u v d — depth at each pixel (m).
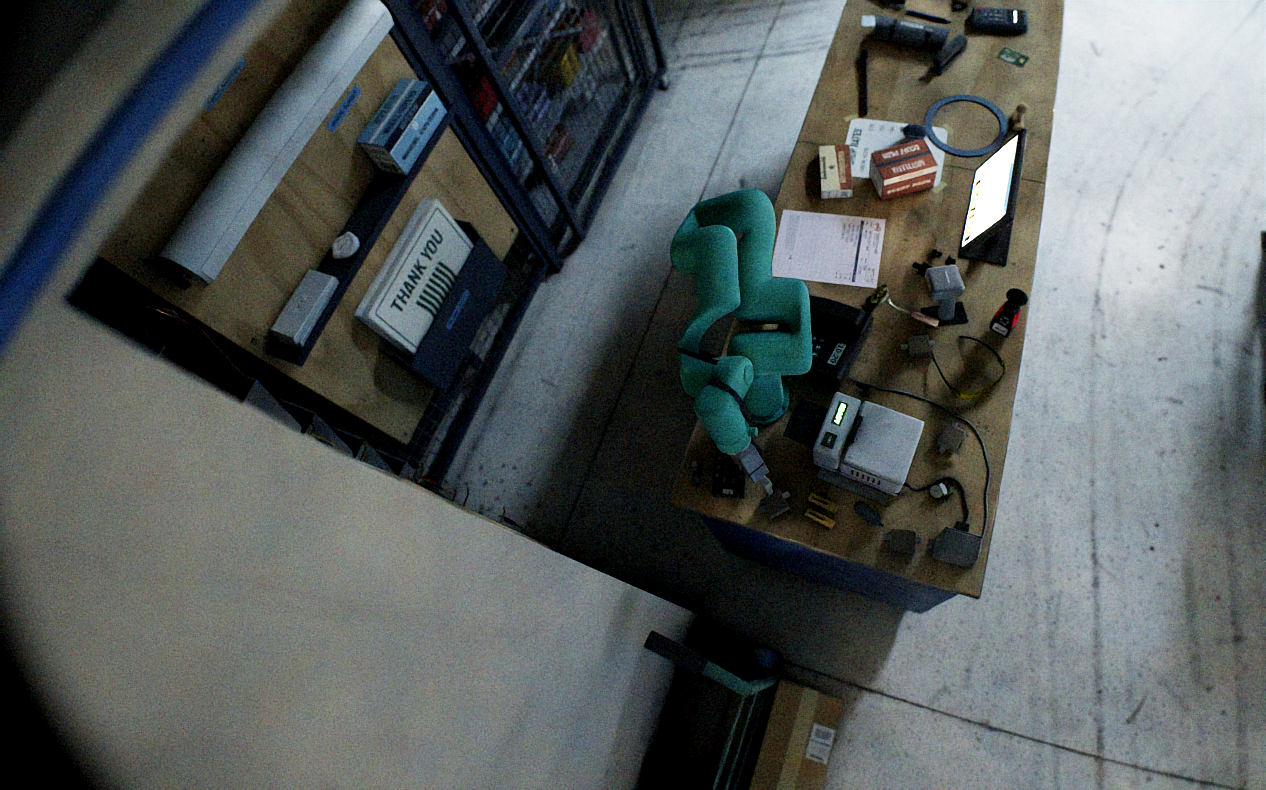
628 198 3.193
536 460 2.663
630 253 3.048
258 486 0.475
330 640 0.581
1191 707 1.948
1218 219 2.699
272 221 1.606
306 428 1.347
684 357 1.307
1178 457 2.306
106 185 0.278
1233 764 1.846
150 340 1.384
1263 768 1.818
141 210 1.283
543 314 2.968
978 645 2.145
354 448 1.608
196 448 0.419
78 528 0.347
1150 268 2.648
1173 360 2.465
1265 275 2.556
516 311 2.843
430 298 2.174
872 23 2.157
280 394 1.904
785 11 3.626
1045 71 1.969
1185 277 2.607
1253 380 2.380
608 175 3.180
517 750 1.039
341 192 1.794
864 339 1.621
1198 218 2.715
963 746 2.017
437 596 0.736
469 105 2.242
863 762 2.041
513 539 0.879
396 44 1.888
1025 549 2.256
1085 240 2.747
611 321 2.901
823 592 2.293
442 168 2.160
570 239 3.133
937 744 2.032
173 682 0.425
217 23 0.309
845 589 2.158
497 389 2.832
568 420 2.721
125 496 0.375
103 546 0.364
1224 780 1.830
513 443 2.710
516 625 0.943
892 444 1.413
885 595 1.973
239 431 0.451
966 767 1.988
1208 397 2.381
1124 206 2.792
